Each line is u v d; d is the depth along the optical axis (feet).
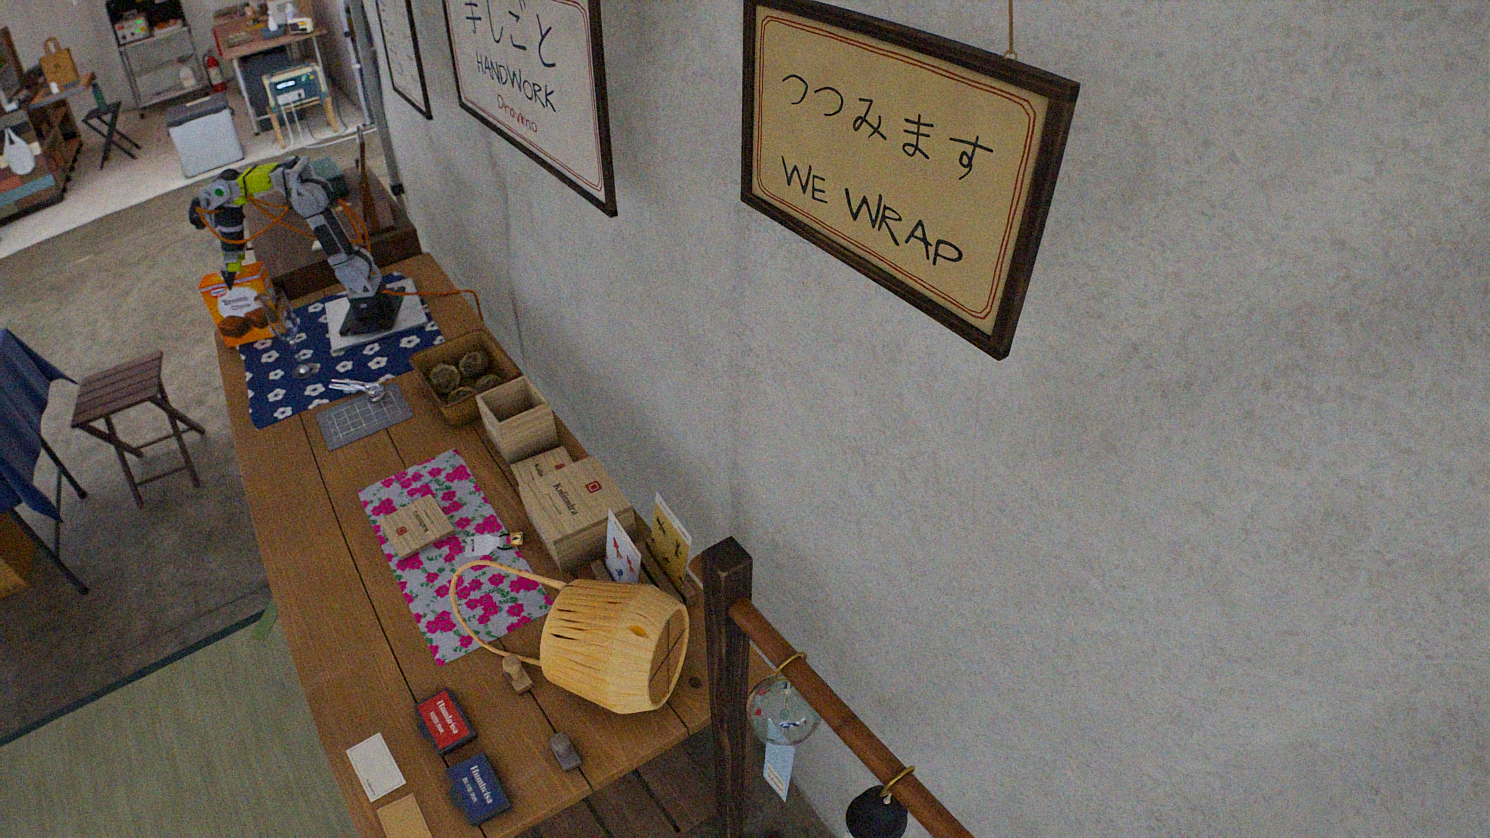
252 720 5.300
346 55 15.514
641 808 4.466
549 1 2.783
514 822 2.790
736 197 2.751
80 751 4.830
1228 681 1.814
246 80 15.507
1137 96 1.426
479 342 5.016
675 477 4.560
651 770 4.670
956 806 3.337
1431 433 1.135
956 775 3.213
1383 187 1.114
